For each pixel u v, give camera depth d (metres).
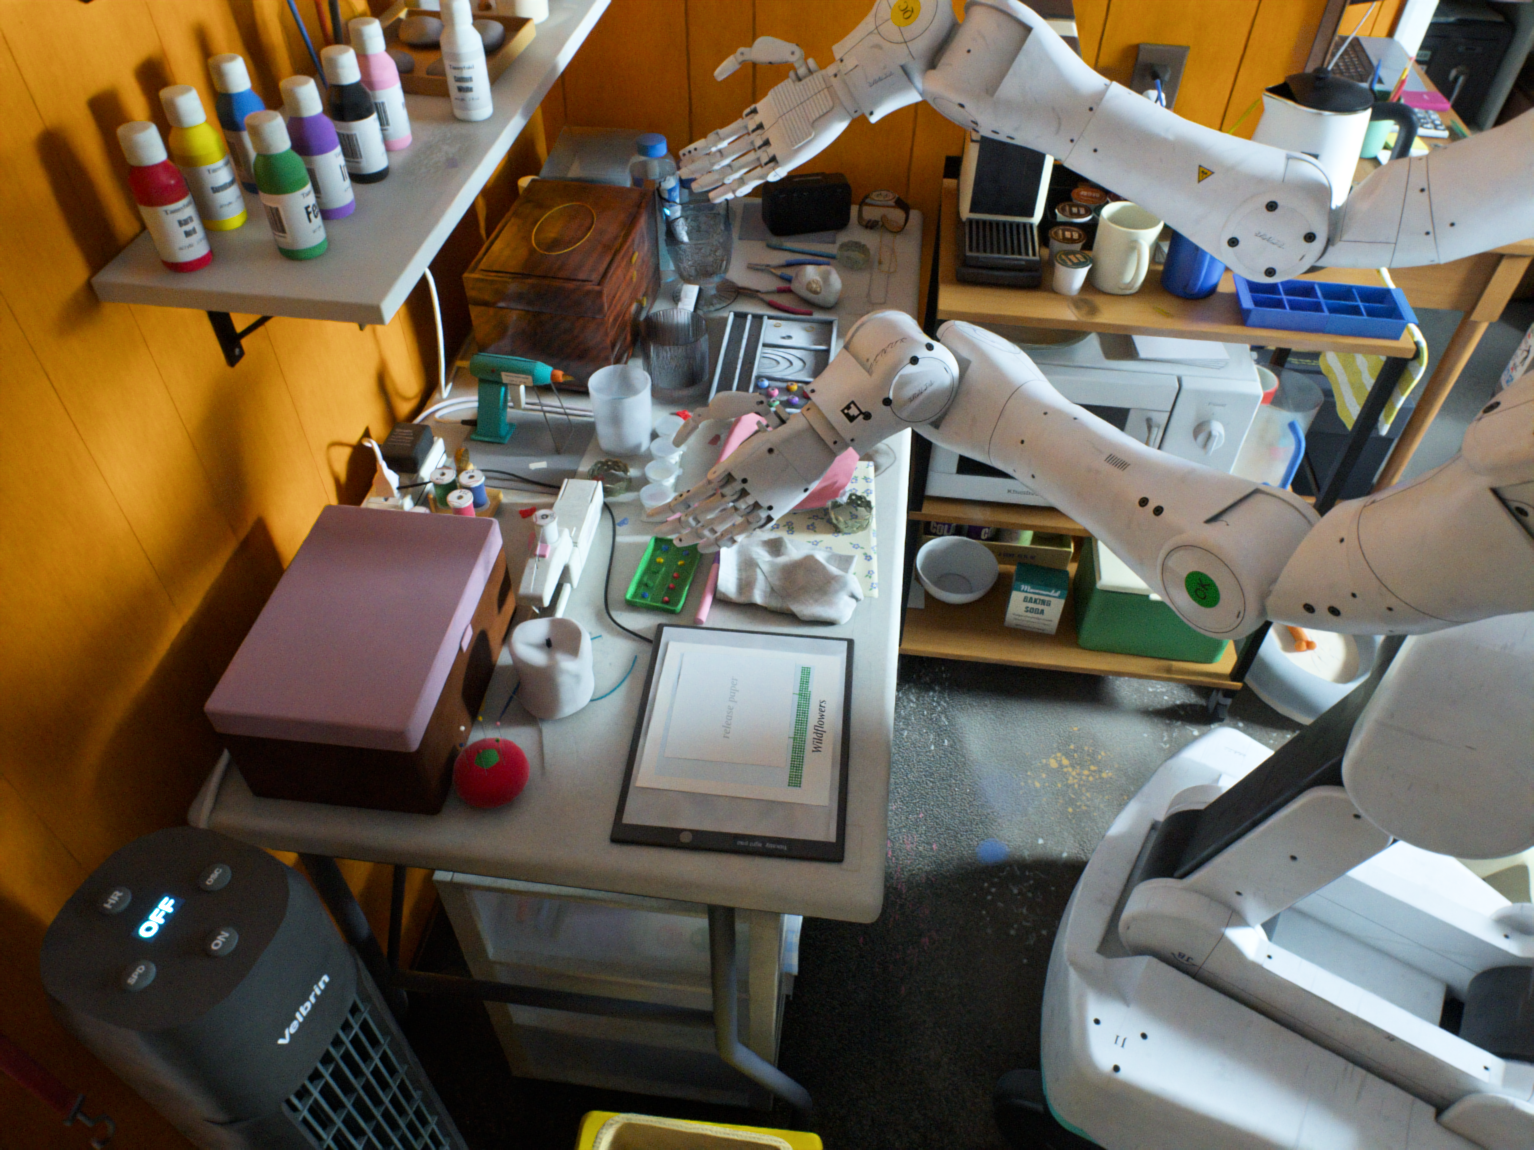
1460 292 1.791
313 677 0.885
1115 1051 1.162
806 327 1.478
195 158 0.787
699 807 0.942
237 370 0.972
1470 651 0.806
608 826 0.935
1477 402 2.647
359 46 0.874
